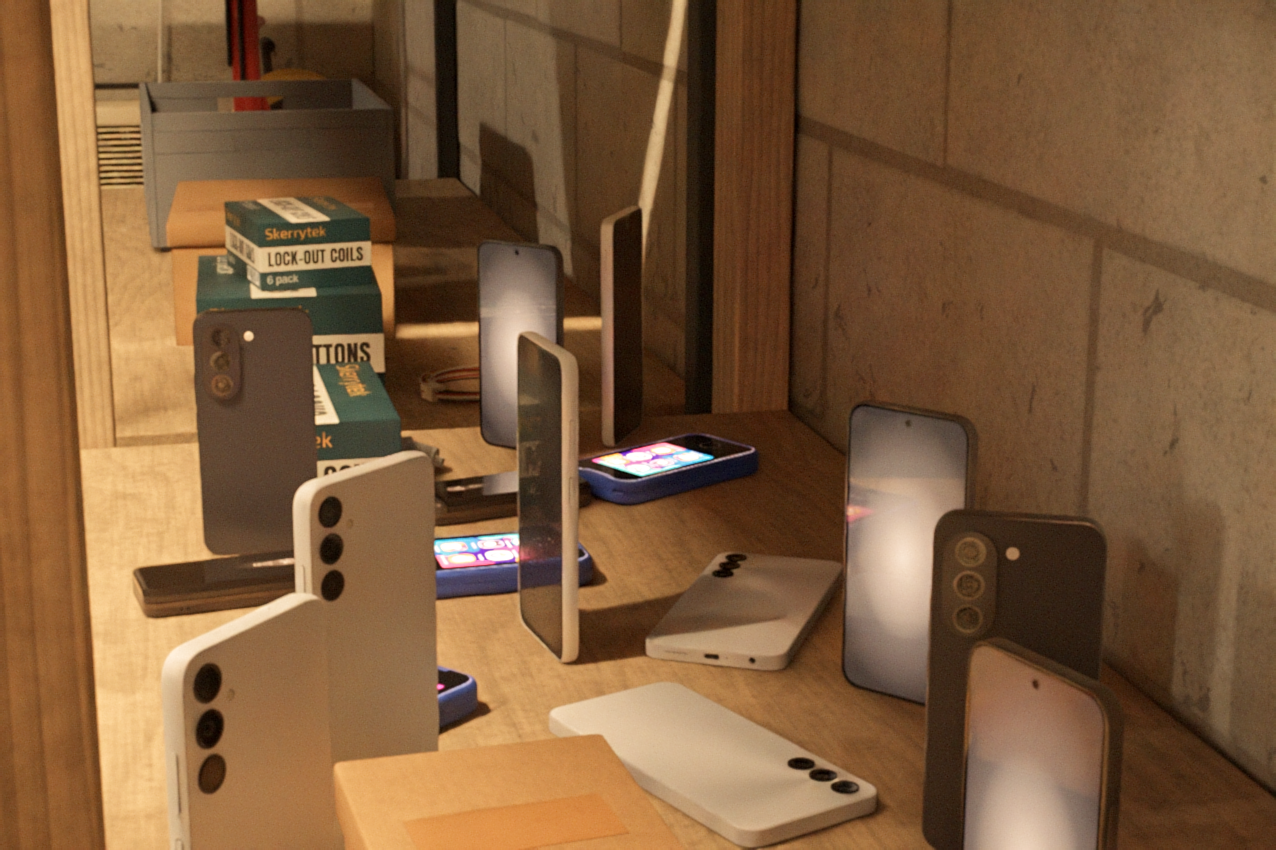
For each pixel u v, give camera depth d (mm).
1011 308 1263
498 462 1532
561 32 2492
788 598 1221
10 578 516
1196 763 1020
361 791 838
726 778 980
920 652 1081
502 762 865
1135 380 1113
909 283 1425
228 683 704
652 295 2133
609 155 2279
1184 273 1058
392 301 2156
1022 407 1256
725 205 1669
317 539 875
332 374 1489
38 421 509
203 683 692
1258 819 960
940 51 1349
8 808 530
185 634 1189
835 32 1542
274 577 1232
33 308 502
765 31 1608
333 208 1950
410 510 919
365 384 1461
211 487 1311
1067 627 889
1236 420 1013
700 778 980
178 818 696
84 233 1529
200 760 697
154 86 2967
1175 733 1056
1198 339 1045
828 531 1375
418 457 918
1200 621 1059
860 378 1532
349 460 1370
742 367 1670
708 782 976
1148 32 1076
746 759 1001
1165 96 1062
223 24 4189
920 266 1404
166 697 687
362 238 1904
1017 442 1266
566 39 2467
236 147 3013
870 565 1090
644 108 2117
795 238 1664
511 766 861
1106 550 878
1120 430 1133
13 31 486
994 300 1287
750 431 1618
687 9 1937
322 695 752
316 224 1885
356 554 896
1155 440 1094
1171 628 1089
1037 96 1209
